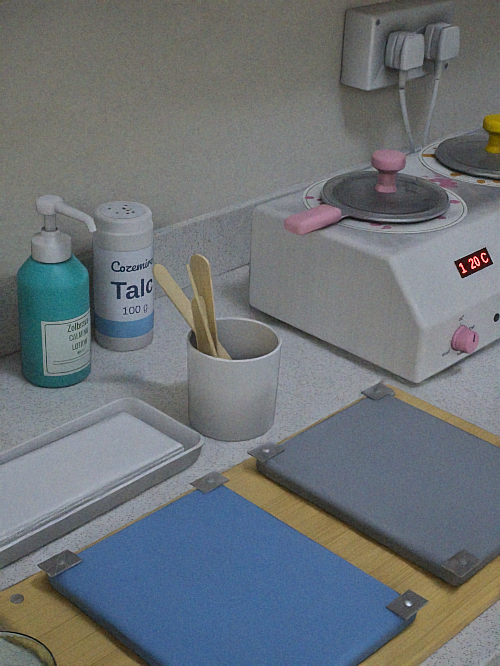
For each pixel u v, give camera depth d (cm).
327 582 71.0
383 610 68.9
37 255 92.2
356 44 120.3
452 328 98.6
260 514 77.0
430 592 73.0
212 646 65.6
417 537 75.4
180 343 104.6
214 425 89.5
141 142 105.8
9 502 78.6
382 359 99.7
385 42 120.2
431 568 73.9
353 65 121.4
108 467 82.8
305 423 93.0
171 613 67.9
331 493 79.5
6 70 92.3
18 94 93.9
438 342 97.7
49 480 81.1
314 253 101.6
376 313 98.5
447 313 97.6
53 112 97.2
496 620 72.6
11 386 96.4
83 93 98.8
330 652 65.5
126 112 103.1
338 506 78.7
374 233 100.0
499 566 75.6
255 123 116.3
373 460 83.4
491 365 103.1
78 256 104.1
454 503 79.0
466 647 70.3
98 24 97.4
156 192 109.5
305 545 74.2
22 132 95.6
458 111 142.9
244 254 120.0
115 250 98.0
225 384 87.4
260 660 64.7
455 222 102.8
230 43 109.6
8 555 74.5
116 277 99.1
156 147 107.4
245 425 89.4
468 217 104.3
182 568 71.7
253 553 73.3
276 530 75.5
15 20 91.2
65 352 94.8
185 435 87.8
